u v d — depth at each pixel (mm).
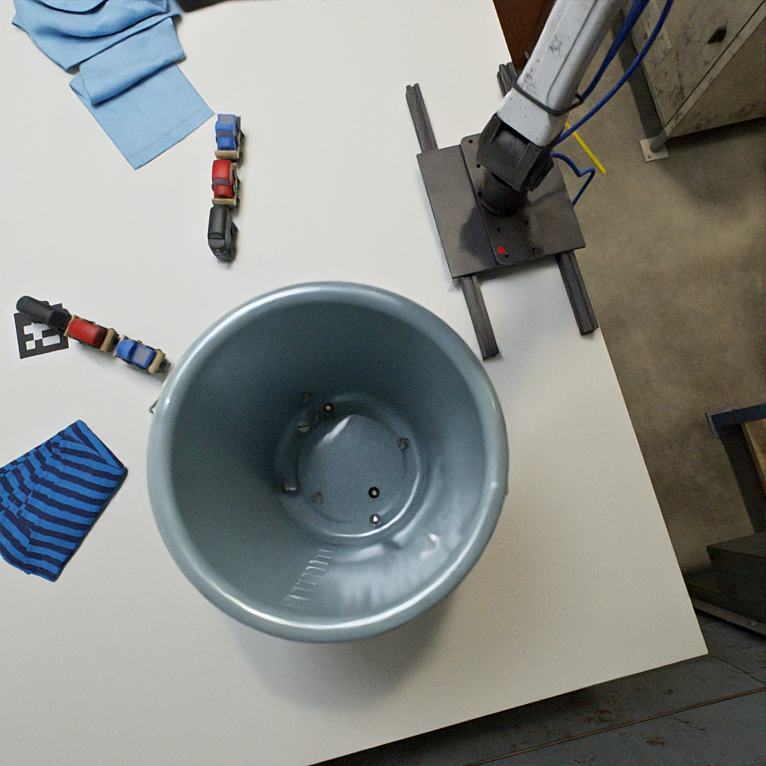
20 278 660
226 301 657
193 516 376
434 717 584
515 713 964
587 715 898
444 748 902
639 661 595
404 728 582
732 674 921
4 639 594
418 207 679
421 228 674
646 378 1439
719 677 921
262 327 393
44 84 702
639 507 622
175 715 583
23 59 707
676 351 1451
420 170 661
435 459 559
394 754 922
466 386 376
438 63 712
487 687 590
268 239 670
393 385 552
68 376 641
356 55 713
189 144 690
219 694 586
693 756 728
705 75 1272
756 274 1488
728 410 1421
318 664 592
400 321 384
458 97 704
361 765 912
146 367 606
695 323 1464
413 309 374
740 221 1513
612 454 631
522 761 810
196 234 671
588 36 407
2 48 710
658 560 613
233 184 646
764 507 1388
